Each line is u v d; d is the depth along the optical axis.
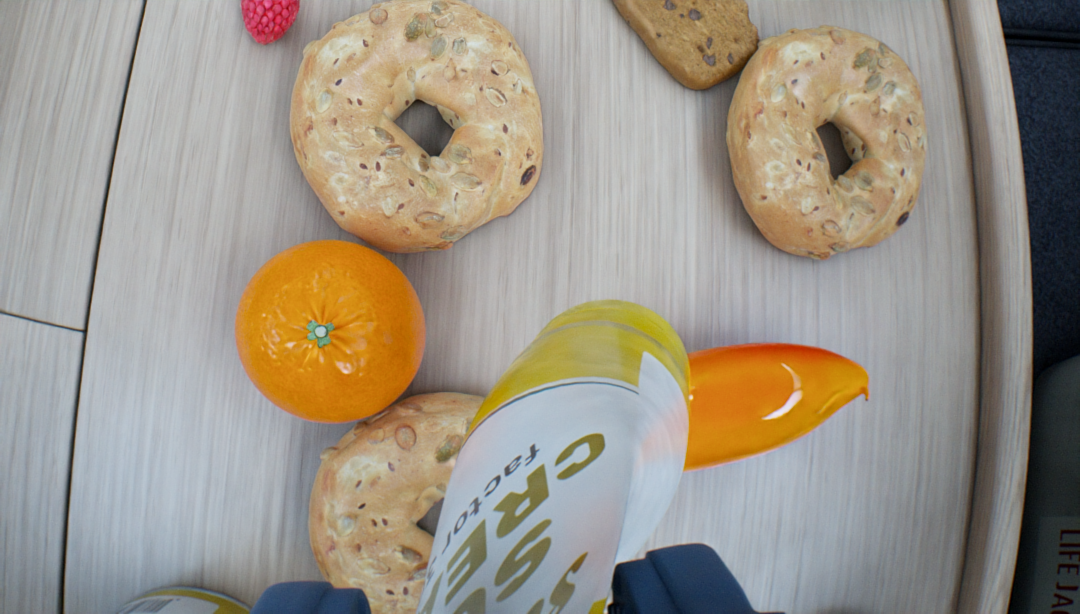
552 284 0.282
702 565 0.060
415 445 0.231
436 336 0.275
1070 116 0.551
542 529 0.074
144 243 0.291
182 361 0.272
